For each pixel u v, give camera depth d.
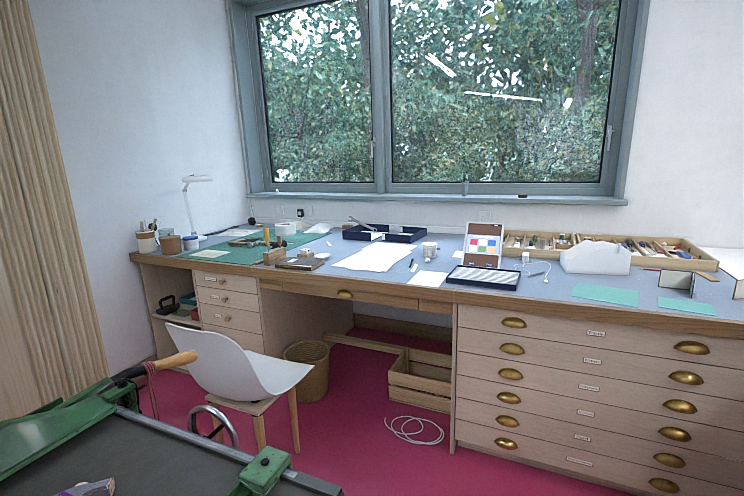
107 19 2.225
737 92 1.935
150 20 2.462
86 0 2.119
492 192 2.654
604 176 2.371
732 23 1.881
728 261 1.871
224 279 2.193
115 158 2.325
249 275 2.058
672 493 1.478
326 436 1.995
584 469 1.599
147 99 2.482
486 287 1.619
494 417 1.709
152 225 2.421
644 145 2.144
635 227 2.259
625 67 2.187
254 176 3.328
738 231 2.069
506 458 1.809
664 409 1.416
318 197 3.024
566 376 1.533
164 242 2.313
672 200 2.154
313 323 2.642
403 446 1.910
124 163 2.377
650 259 1.814
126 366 2.485
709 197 2.084
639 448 1.487
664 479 1.476
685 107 2.031
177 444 0.869
